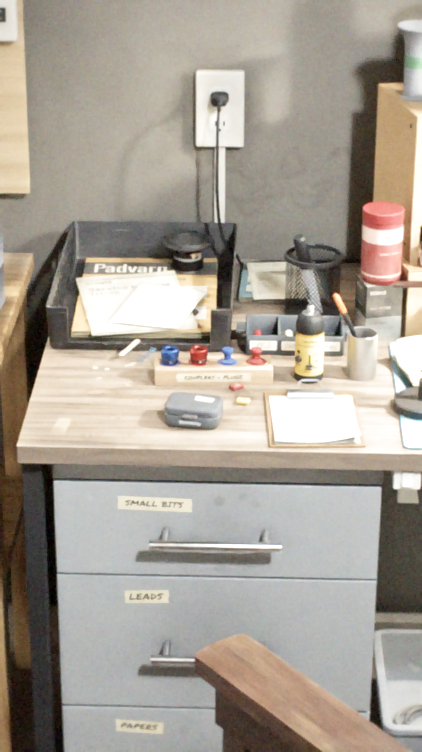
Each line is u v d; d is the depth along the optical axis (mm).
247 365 2301
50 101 2635
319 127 2638
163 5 2567
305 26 2573
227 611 2292
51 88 2626
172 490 2218
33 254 2741
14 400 2777
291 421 2193
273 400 2249
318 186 2677
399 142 2405
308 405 2236
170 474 2208
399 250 2383
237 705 1765
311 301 2457
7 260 2695
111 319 2451
